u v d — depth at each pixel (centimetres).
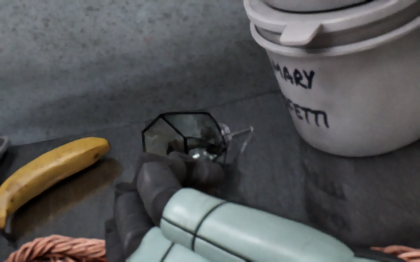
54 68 73.0
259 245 13.4
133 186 19.9
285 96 44.4
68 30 69.9
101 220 46.5
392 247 24.3
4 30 72.7
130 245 16.6
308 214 36.6
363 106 37.1
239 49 64.5
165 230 15.5
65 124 76.5
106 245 20.7
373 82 35.9
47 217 50.1
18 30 72.0
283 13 39.5
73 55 71.3
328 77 37.4
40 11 69.9
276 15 39.7
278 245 13.2
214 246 14.2
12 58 74.2
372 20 33.5
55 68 72.9
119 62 69.8
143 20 66.4
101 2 67.0
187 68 67.5
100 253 34.5
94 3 67.3
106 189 50.9
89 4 67.5
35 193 53.1
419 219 30.9
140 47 68.1
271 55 42.5
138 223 17.8
